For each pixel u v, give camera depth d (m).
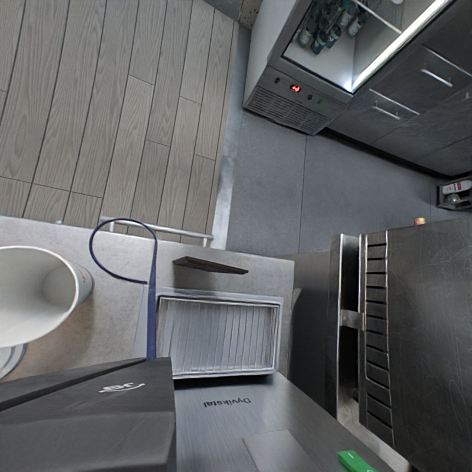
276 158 1.591
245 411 0.277
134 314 0.352
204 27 1.489
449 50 1.133
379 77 1.210
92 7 1.249
